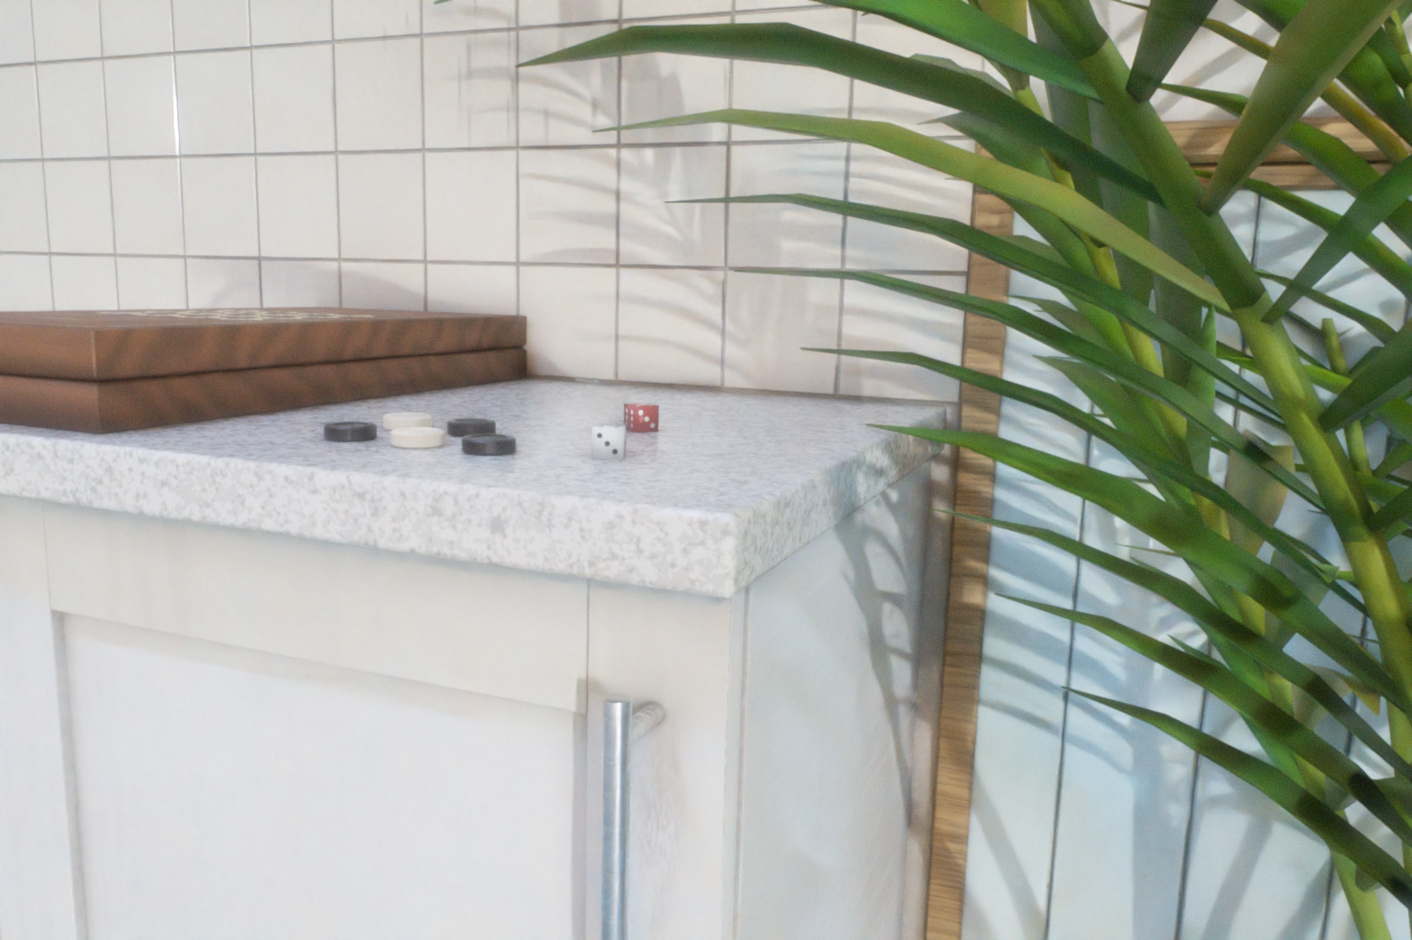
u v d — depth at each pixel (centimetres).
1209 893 83.0
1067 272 31.8
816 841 63.7
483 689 53.0
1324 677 39.7
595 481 49.7
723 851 49.3
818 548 58.4
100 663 64.4
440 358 87.4
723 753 48.4
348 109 102.8
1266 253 75.2
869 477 63.4
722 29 31.1
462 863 56.1
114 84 113.5
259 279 110.1
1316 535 76.6
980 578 85.6
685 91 89.9
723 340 92.1
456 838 56.0
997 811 88.4
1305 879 80.2
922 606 88.9
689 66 89.4
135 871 66.0
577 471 52.2
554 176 95.6
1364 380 24.8
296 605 56.8
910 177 84.0
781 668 54.2
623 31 33.4
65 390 60.2
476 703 54.3
